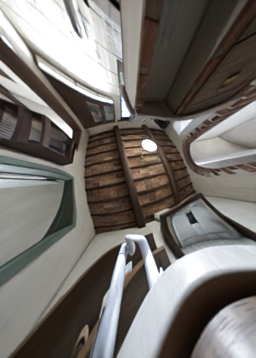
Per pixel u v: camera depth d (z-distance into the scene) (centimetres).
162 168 294.8
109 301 39.7
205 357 23.6
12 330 91.3
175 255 84.4
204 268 29.5
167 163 272.4
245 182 192.7
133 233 154.1
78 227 125.6
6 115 95.4
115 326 38.5
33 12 165.0
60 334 74.8
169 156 325.3
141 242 46.9
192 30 78.2
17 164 82.0
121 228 198.7
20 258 83.7
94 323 75.9
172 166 306.9
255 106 492.8
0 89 103.6
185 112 85.4
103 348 36.4
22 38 175.1
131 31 60.9
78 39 170.4
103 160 275.6
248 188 193.4
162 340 23.8
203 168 249.6
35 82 154.4
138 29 52.7
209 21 74.1
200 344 24.1
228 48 68.1
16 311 89.7
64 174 115.9
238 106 200.1
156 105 90.4
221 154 559.2
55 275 105.9
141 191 245.9
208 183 230.2
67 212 118.0
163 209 237.3
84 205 178.6
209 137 624.7
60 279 111.8
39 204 171.1
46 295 103.7
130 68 66.7
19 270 82.9
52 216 163.3
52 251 97.7
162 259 65.2
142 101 62.8
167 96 94.7
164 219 100.6
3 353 91.3
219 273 29.5
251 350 24.5
